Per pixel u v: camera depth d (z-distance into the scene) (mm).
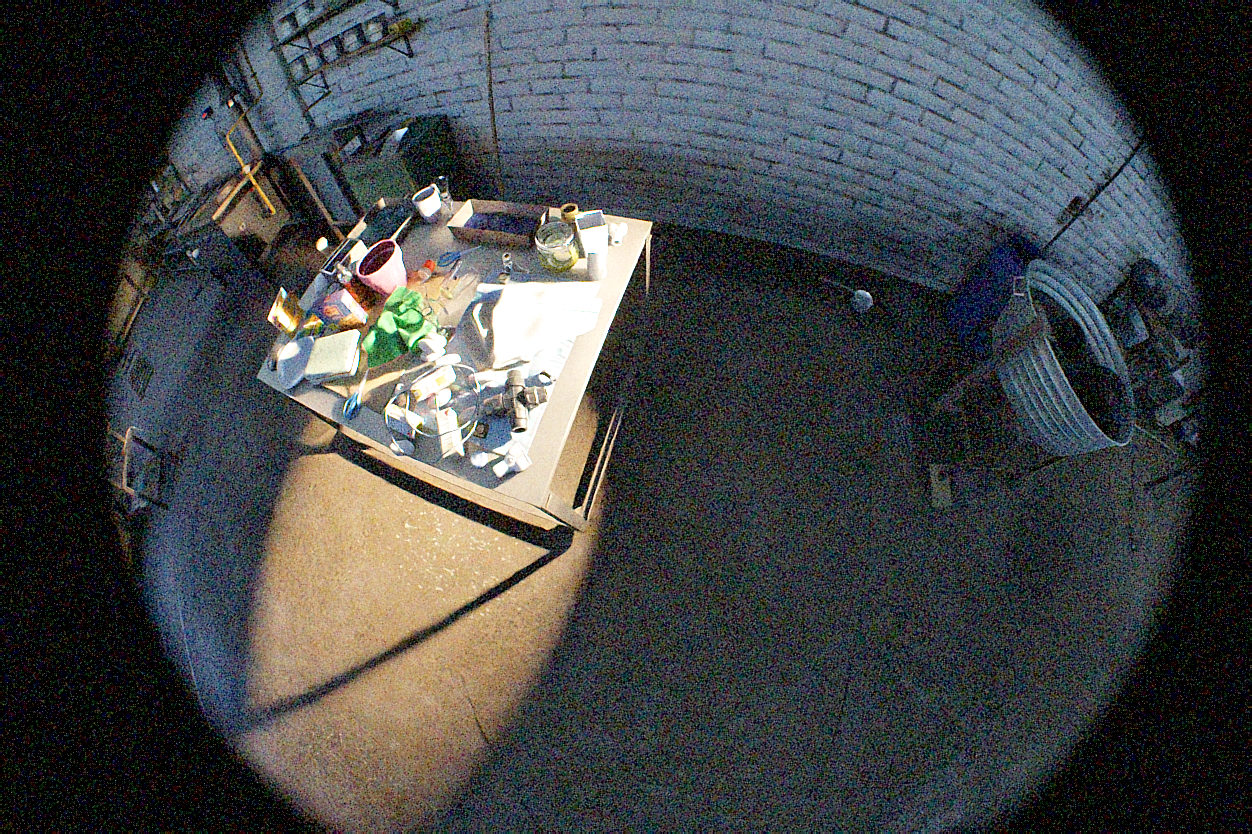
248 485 1331
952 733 933
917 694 1054
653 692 1125
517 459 743
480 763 942
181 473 1282
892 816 770
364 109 1377
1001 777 719
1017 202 1198
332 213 2170
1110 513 1292
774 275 1899
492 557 1315
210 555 1111
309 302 958
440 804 810
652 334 1728
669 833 837
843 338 1748
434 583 1254
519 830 802
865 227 1727
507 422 798
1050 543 1274
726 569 1321
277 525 1268
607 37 1110
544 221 1015
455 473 749
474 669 1123
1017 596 1183
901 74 957
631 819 870
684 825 856
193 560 1061
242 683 830
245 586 1095
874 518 1391
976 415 1589
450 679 1094
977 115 952
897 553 1326
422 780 856
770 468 1482
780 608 1256
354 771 795
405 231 1061
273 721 789
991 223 1380
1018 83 710
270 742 710
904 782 856
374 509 1358
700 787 944
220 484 1306
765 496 1436
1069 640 1007
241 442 1430
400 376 838
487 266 988
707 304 1805
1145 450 1464
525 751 990
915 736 962
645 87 1319
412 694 1042
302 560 1218
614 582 1297
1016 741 811
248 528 1233
